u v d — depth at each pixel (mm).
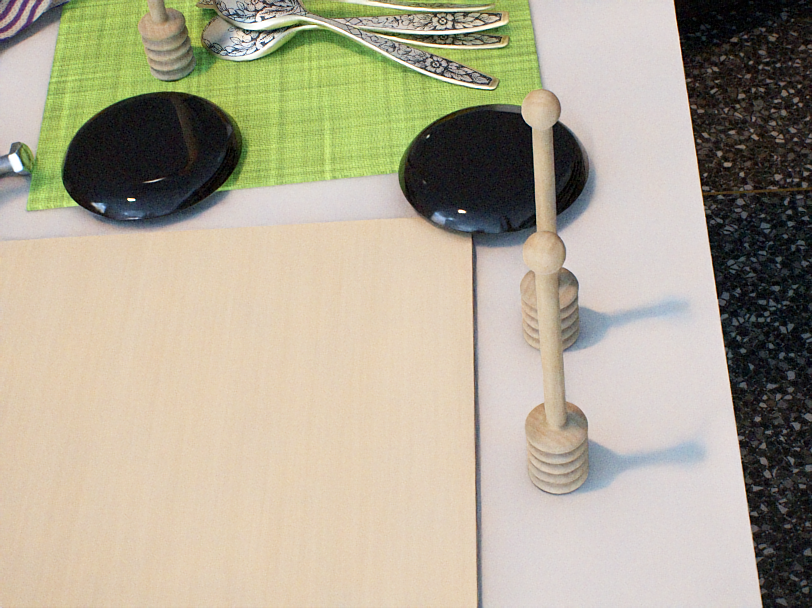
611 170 597
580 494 496
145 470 515
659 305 548
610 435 511
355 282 564
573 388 526
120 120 626
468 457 505
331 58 658
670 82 629
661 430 510
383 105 634
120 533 498
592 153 605
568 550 482
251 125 634
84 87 661
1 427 533
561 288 522
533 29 661
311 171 611
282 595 476
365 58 656
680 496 492
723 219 1651
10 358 555
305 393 531
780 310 1557
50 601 483
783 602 1332
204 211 604
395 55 644
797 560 1358
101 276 579
